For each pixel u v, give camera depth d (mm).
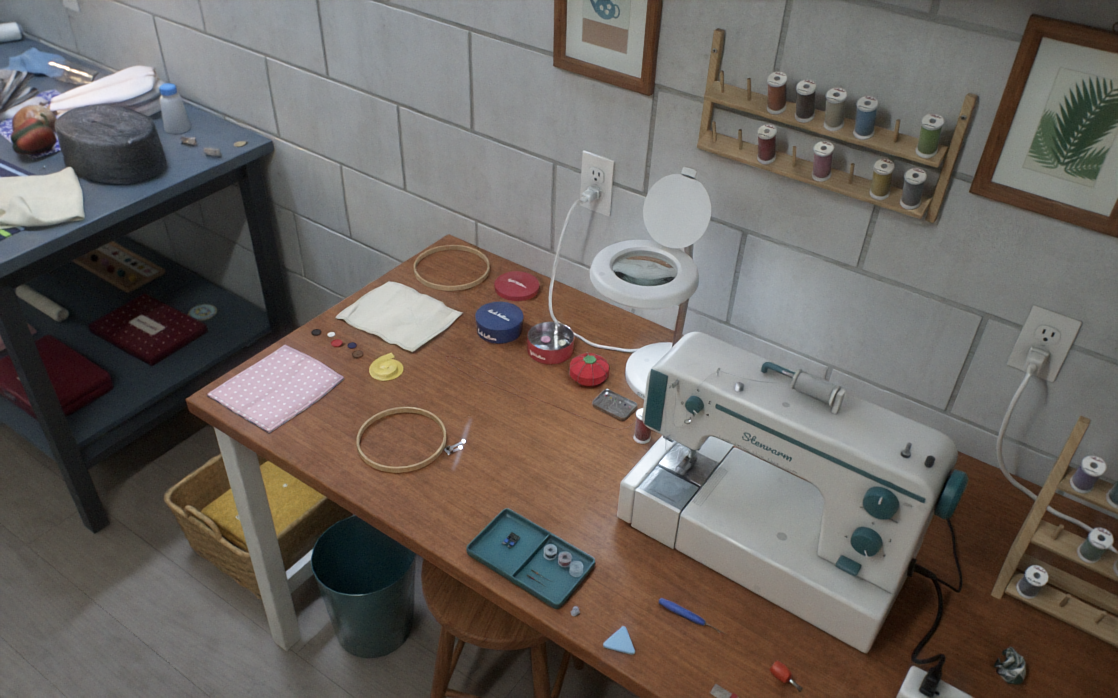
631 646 1246
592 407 1620
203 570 2241
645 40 1503
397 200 2105
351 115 2048
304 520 2147
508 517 1415
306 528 2170
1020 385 1353
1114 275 1282
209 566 2251
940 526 1436
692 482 1375
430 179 2003
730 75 1465
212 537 2085
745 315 1689
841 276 1532
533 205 1861
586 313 1836
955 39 1247
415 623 2143
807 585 1245
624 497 1381
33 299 2603
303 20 1981
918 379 1548
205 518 2059
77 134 2028
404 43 1843
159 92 2363
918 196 1337
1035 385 1433
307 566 2039
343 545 2076
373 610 1936
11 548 2273
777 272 1601
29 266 1911
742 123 1495
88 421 2282
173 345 2483
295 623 2062
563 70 1648
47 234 1898
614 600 1308
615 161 1683
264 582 1933
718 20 1430
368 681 2027
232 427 1555
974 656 1259
